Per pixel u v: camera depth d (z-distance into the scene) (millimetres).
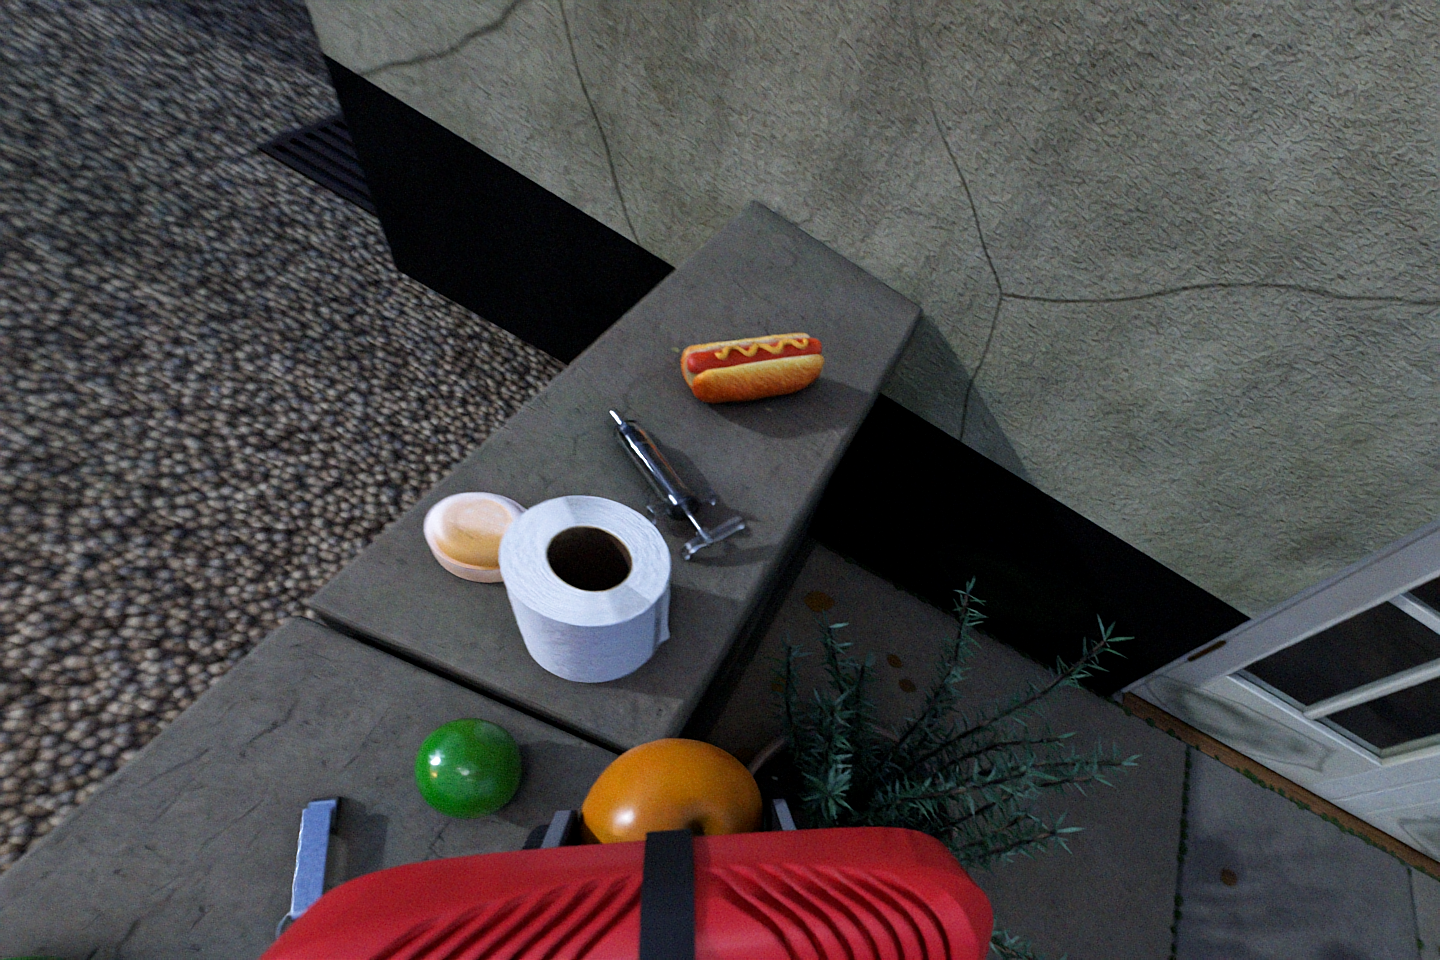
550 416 533
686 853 82
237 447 840
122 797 336
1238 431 828
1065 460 947
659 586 407
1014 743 682
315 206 1033
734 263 704
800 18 623
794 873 84
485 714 421
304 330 941
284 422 876
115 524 753
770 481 598
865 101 661
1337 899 1454
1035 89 612
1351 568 985
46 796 639
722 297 674
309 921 68
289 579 801
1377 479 823
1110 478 948
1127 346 783
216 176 986
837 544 1276
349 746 385
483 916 69
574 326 1026
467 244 960
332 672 397
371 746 389
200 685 723
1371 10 508
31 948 303
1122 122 612
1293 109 568
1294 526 918
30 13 974
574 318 1012
